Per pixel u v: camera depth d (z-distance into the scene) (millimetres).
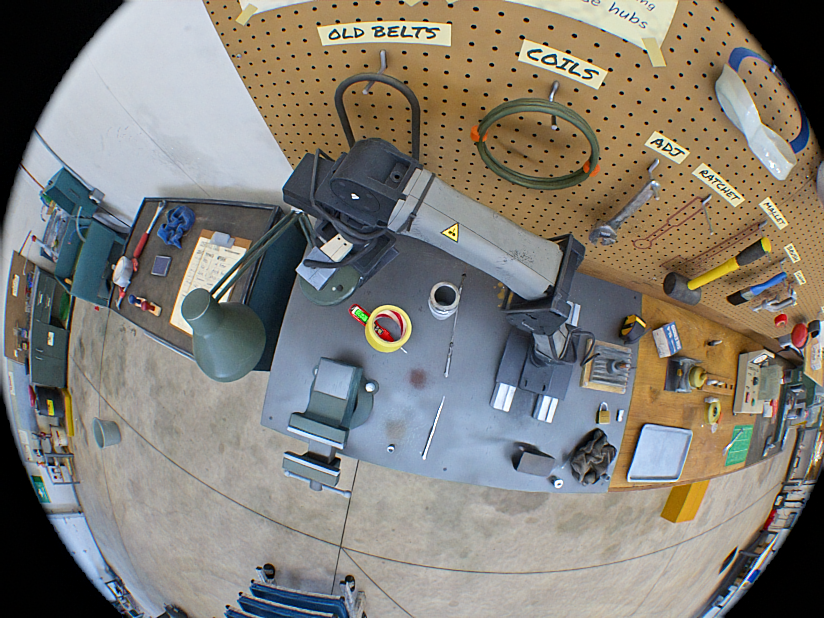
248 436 1547
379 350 723
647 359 745
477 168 469
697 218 359
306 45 257
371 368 750
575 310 735
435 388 740
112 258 1470
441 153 453
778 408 653
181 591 1122
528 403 729
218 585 1239
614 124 281
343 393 631
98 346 1639
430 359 754
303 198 313
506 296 372
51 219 1045
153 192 874
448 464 701
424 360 753
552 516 1441
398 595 1326
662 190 349
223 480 1477
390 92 339
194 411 1566
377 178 261
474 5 184
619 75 207
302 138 464
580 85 247
